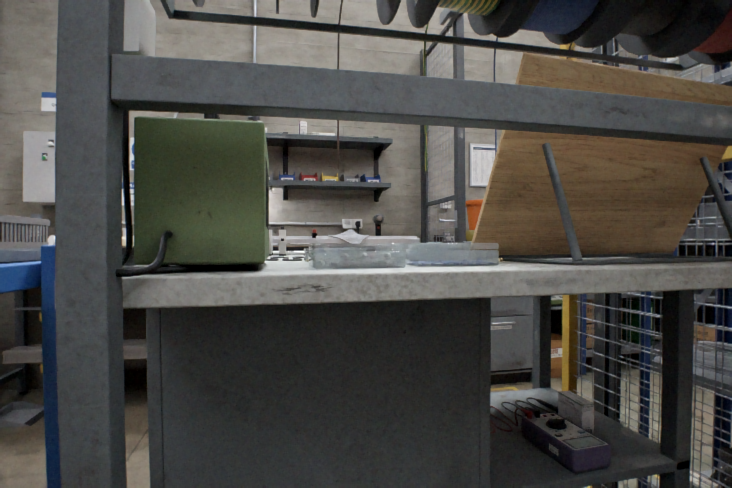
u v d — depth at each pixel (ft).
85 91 1.126
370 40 10.109
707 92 2.154
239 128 1.468
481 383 2.366
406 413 2.277
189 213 1.435
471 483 2.356
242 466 2.102
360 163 10.063
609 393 4.406
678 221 2.575
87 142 1.128
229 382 2.090
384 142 9.371
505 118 1.399
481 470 2.368
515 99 1.406
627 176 2.299
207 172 1.447
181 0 9.230
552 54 2.511
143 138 1.405
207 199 1.447
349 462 2.213
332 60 9.923
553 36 2.183
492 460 2.816
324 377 2.186
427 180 9.993
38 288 8.663
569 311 4.671
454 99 1.362
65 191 1.117
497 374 9.042
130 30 1.269
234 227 1.466
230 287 1.338
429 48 9.663
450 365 2.328
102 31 1.134
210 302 1.325
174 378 2.037
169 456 2.032
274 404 2.135
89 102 1.129
